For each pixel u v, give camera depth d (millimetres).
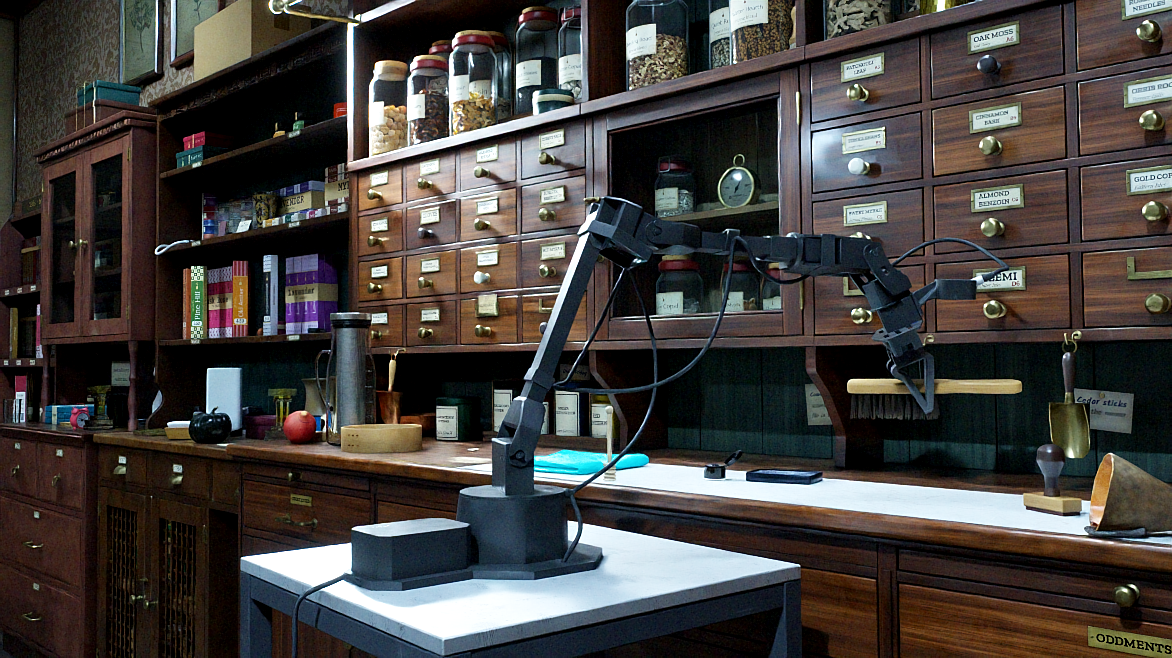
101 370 4214
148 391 3879
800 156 1625
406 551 1053
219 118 3525
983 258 1411
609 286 1911
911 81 1491
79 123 3822
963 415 1649
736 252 1265
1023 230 1373
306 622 1072
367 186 2480
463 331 2208
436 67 2348
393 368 2327
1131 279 1274
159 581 2913
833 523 1202
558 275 2004
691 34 2060
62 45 4694
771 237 1263
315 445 2215
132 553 3298
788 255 1266
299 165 3140
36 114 4926
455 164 2242
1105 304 1299
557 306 1212
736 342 1701
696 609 1045
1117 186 1292
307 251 3096
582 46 1956
